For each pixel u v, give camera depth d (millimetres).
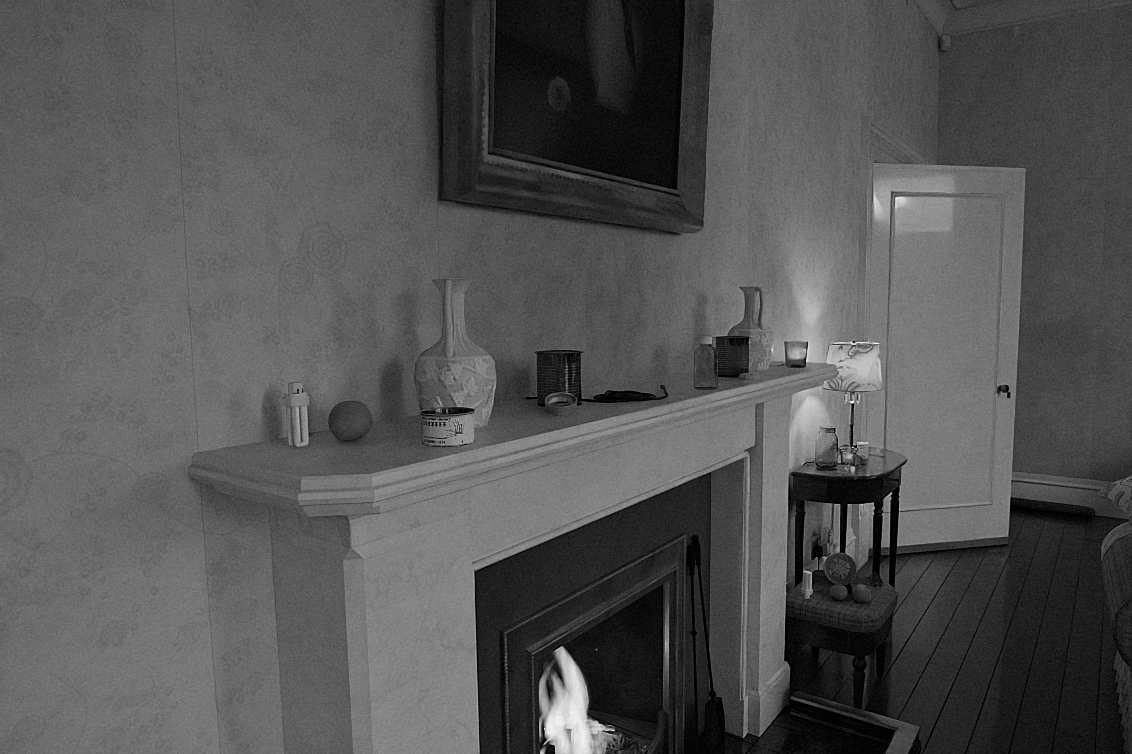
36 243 974
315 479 988
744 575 2483
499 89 1607
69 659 1030
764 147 2895
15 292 958
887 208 4144
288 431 1199
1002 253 4292
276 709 1300
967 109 5359
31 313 974
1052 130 5061
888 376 4234
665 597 2300
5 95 936
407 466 1051
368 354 1424
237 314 1207
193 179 1138
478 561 1431
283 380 1281
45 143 975
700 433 2137
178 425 1139
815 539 3551
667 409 1640
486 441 1229
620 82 1970
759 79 2827
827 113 3474
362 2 1368
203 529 1179
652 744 2159
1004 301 4337
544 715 2337
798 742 2499
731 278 2710
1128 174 4831
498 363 1722
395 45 1435
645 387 1980
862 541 4167
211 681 1201
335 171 1342
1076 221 5029
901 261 4191
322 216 1326
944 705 2734
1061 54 4987
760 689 2552
